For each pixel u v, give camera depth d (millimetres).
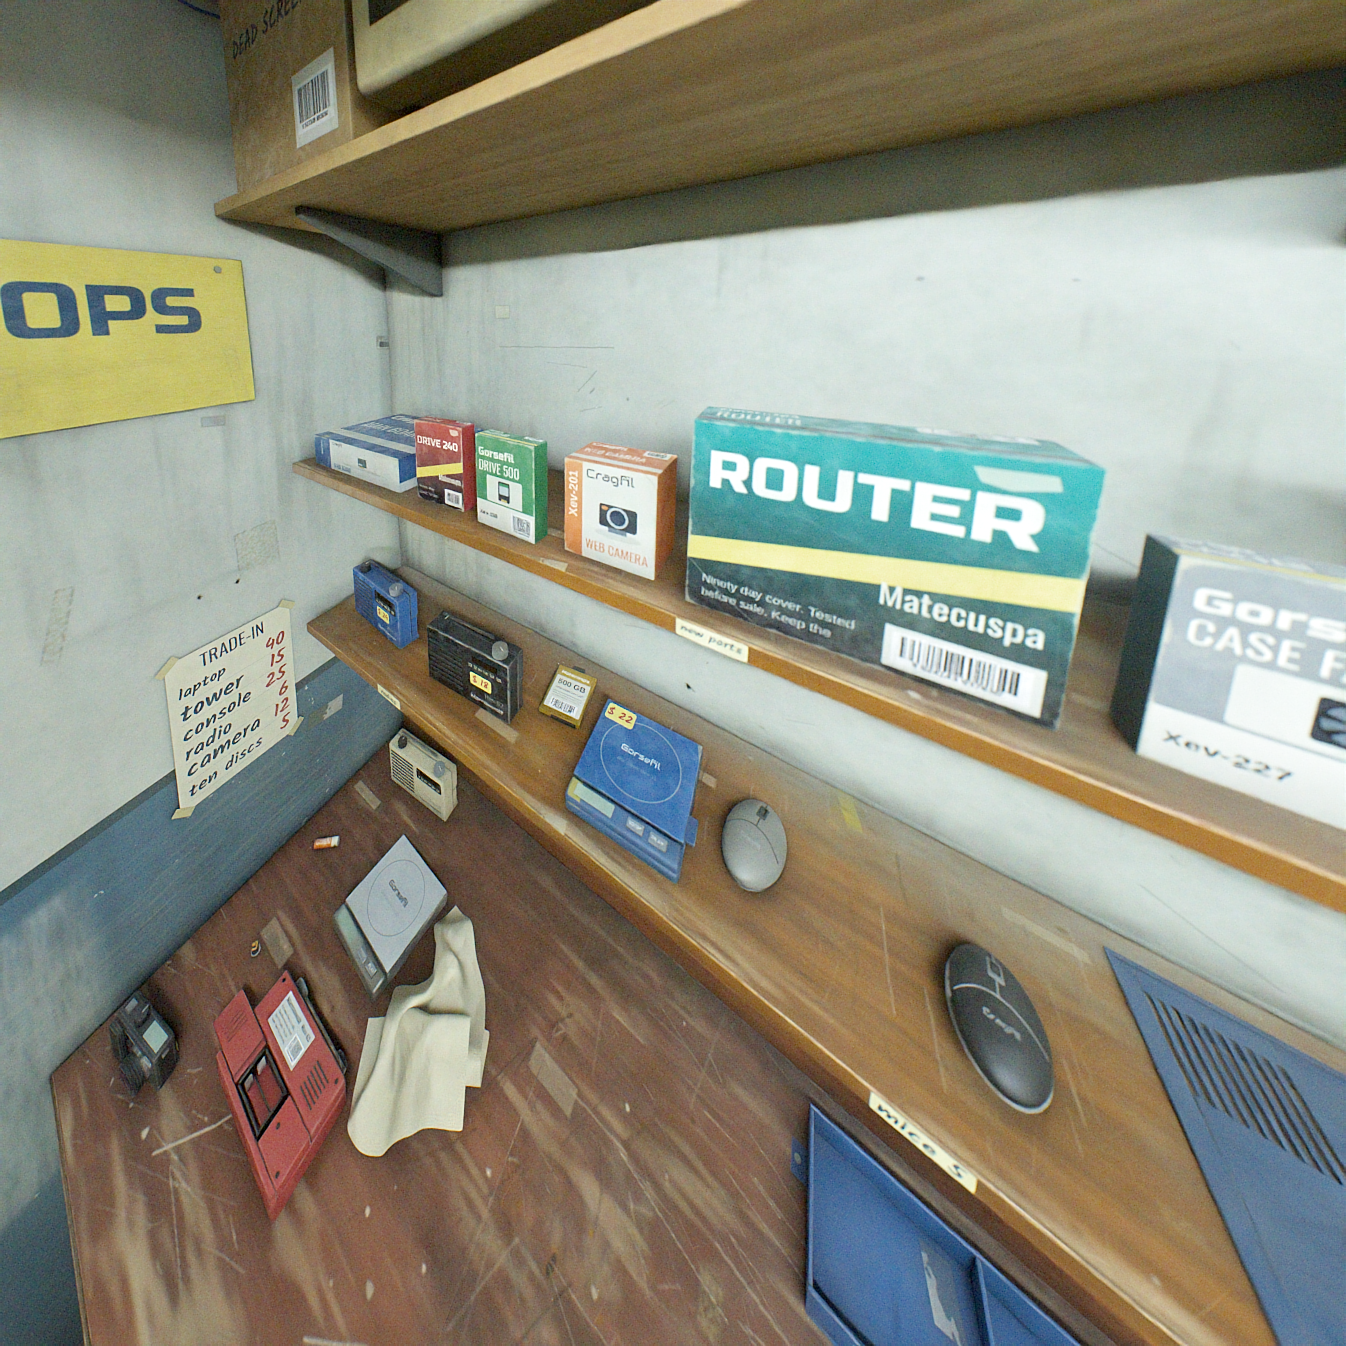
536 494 524
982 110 374
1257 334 351
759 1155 564
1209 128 353
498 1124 589
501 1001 695
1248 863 226
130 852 696
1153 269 377
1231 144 348
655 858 483
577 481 494
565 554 507
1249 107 341
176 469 710
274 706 870
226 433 767
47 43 563
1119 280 389
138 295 647
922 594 316
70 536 613
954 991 382
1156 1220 297
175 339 688
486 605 946
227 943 764
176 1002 699
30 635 588
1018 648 290
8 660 573
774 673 355
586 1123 589
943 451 300
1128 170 379
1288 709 235
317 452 835
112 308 624
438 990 699
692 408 629
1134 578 404
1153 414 386
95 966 670
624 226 658
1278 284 343
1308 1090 343
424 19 381
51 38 565
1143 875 423
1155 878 418
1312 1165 313
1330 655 226
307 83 544
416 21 386
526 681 743
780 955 422
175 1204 539
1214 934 401
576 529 503
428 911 783
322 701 963
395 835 920
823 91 338
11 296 546
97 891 665
